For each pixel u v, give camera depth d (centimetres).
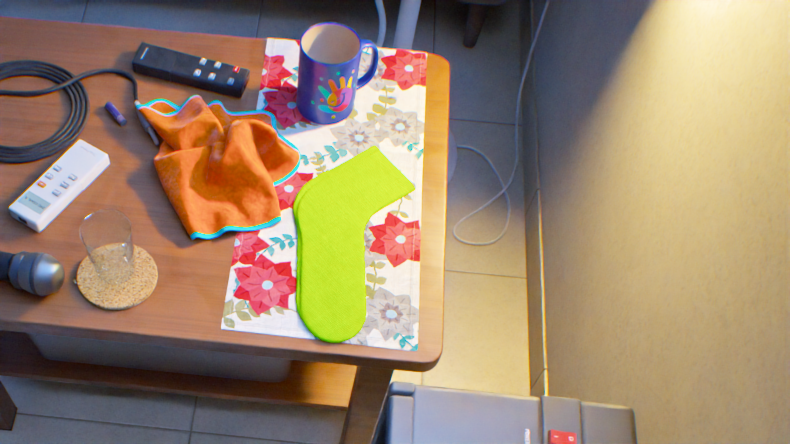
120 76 115.9
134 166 109.0
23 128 111.5
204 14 185.3
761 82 79.0
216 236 103.8
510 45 182.4
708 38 91.3
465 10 187.1
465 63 179.9
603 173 120.9
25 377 131.9
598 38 129.8
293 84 115.6
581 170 131.3
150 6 186.1
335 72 104.3
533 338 146.7
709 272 85.4
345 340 97.7
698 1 94.9
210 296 100.4
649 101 106.3
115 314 99.1
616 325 109.5
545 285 144.7
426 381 146.1
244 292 100.6
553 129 150.2
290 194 107.2
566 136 141.6
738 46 84.3
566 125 142.2
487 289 154.6
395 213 106.1
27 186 107.3
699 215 89.0
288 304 99.9
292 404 130.3
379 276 101.9
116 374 131.0
